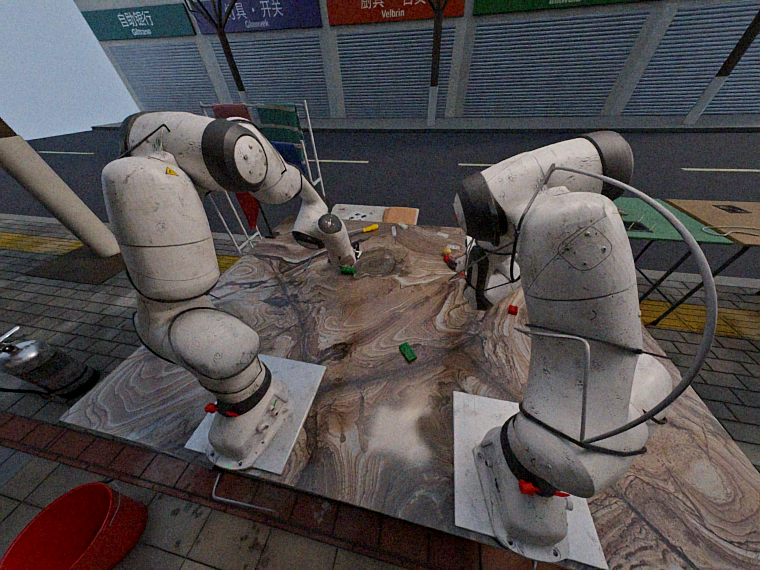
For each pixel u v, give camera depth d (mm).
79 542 971
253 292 1033
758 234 1303
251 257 1237
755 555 451
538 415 293
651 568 441
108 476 1168
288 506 1065
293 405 660
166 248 329
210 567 942
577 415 267
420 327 866
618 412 257
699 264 155
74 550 953
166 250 330
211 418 641
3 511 1086
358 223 1490
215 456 569
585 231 236
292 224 1504
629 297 245
